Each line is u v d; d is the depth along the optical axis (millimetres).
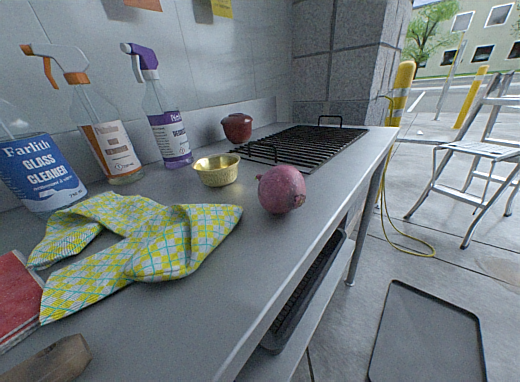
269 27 789
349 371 785
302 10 836
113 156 401
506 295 987
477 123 3842
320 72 903
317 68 903
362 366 795
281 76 932
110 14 423
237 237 251
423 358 797
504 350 800
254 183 385
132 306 181
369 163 422
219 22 620
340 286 1106
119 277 201
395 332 885
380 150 486
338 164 432
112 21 429
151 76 406
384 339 866
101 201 320
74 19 386
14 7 331
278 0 786
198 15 565
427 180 2063
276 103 958
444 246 1288
